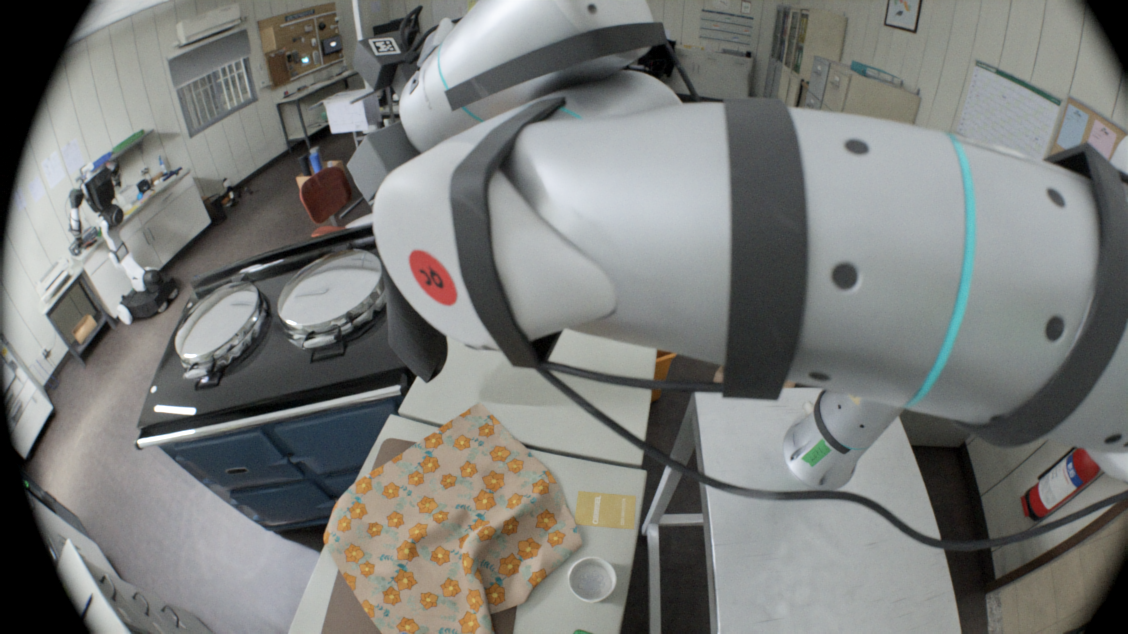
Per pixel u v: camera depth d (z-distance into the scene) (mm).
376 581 458
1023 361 73
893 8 2173
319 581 446
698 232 117
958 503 1360
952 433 1491
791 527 583
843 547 544
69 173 1493
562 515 560
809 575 518
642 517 1482
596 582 477
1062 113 817
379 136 308
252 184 3983
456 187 138
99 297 1949
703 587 1268
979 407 90
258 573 1139
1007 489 1117
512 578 481
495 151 142
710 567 569
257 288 1051
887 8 2254
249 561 1165
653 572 1147
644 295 135
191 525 1198
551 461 626
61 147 1301
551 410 698
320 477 1104
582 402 182
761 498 157
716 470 669
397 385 875
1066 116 798
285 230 3055
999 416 88
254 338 957
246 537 1240
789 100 4165
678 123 126
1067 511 712
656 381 162
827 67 2528
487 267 145
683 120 127
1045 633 686
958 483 1437
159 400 767
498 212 141
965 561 1141
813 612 472
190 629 723
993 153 80
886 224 90
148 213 2326
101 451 1294
